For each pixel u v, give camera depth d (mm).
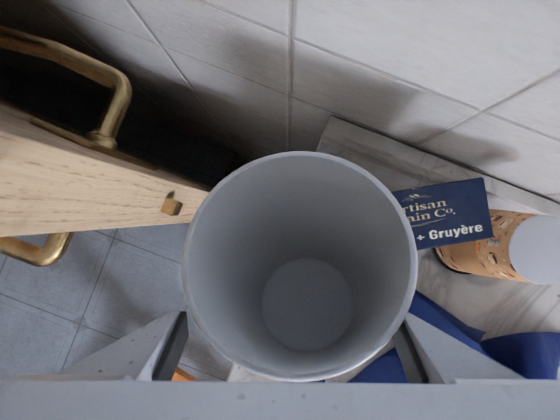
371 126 447
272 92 465
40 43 323
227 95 563
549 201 455
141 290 1350
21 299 1349
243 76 447
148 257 1351
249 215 179
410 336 130
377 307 170
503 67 235
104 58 636
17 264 1350
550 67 219
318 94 409
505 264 352
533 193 463
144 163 382
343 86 361
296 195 180
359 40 269
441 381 103
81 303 1350
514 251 342
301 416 69
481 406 71
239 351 138
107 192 233
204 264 157
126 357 111
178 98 730
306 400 72
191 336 1350
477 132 347
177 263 1351
